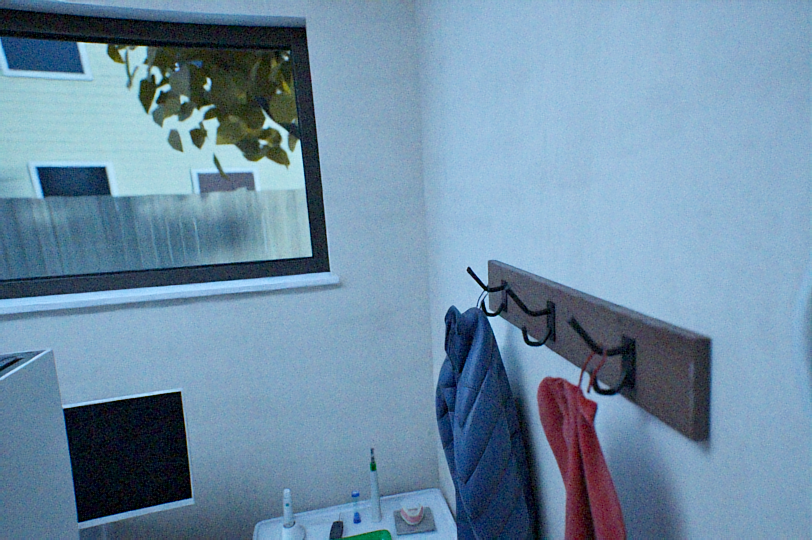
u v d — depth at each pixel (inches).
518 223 35.30
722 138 18.49
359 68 58.46
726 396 19.36
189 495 53.55
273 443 64.12
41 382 34.12
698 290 20.00
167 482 52.92
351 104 58.93
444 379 38.90
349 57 58.09
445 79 49.47
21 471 31.81
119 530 62.55
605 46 24.49
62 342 57.95
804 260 16.15
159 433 51.93
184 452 52.69
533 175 32.46
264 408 63.15
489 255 41.50
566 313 28.35
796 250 16.34
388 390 65.71
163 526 63.40
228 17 56.44
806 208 15.97
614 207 24.50
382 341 64.44
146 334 59.25
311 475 65.74
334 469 66.17
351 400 65.02
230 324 60.68
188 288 59.59
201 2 54.83
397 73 59.29
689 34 19.72
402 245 62.78
